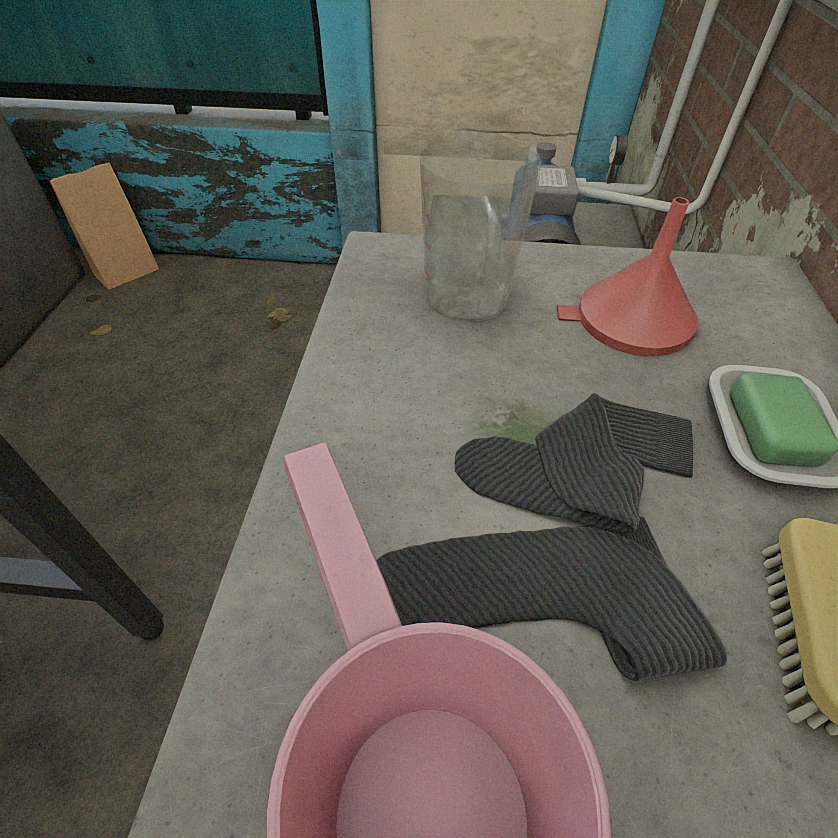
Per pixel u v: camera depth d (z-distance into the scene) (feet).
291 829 0.716
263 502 1.364
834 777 0.979
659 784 0.971
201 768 0.983
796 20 2.291
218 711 1.046
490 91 4.642
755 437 1.439
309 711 0.769
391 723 1.022
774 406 1.444
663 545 1.290
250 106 5.279
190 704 1.054
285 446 1.486
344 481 1.409
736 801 0.955
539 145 3.546
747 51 2.691
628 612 1.138
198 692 1.068
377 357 1.732
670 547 1.286
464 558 1.251
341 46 4.373
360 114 4.743
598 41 4.286
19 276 5.139
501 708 0.924
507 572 1.229
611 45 4.176
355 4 4.153
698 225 3.093
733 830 0.927
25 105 5.543
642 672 1.034
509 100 4.679
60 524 2.430
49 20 4.928
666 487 1.402
